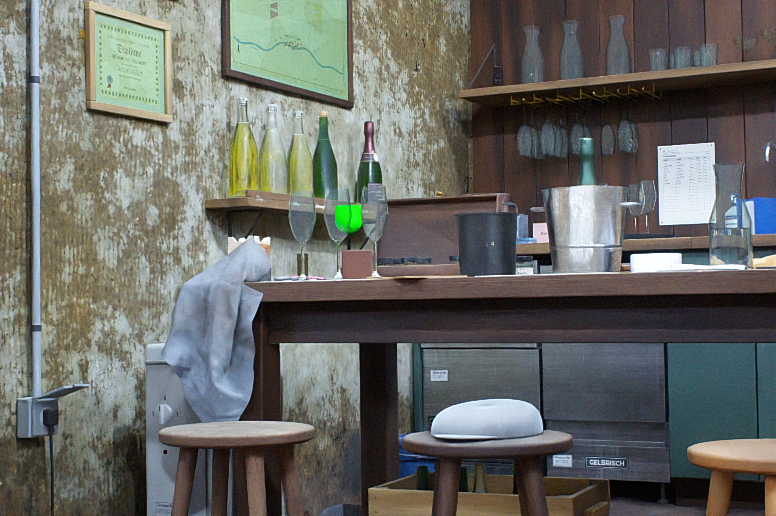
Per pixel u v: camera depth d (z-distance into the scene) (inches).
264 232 160.90
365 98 184.95
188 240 147.15
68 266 129.55
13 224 122.99
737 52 195.83
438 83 207.03
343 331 115.54
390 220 144.25
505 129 212.97
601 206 116.45
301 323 117.58
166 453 129.37
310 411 169.01
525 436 93.43
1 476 120.47
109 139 135.76
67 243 129.54
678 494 177.97
